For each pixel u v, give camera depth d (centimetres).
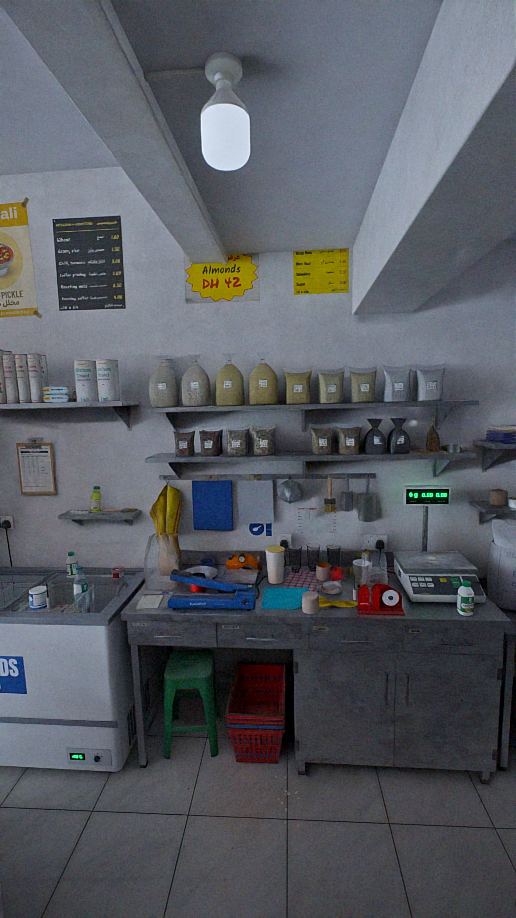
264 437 225.5
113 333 244.7
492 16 65.6
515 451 234.8
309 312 233.8
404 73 106.6
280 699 242.1
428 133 97.3
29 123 194.8
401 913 153.0
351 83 109.5
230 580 222.8
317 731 203.2
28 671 205.3
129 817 191.2
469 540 243.9
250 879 165.1
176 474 245.9
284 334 236.6
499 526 220.1
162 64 101.9
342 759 204.1
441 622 187.2
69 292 243.1
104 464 256.4
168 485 254.8
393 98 115.3
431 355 231.5
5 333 250.2
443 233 120.5
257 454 226.7
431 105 94.9
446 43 85.2
